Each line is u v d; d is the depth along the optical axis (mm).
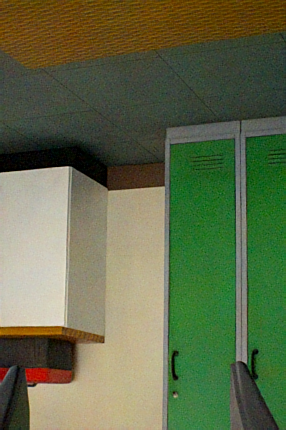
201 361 3308
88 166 3914
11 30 2663
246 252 3333
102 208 4022
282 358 3203
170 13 2543
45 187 3749
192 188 3460
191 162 3479
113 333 3944
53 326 3584
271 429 159
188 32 2668
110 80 3072
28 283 3687
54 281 3646
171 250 3439
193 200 3448
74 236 3733
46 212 3724
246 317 3282
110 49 2802
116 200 4070
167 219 3470
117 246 4022
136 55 2857
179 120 3472
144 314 3911
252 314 3276
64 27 2643
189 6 2496
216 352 3295
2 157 3932
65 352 3811
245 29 2637
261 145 3396
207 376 3288
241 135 3432
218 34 2678
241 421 163
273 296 3262
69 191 3720
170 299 3400
